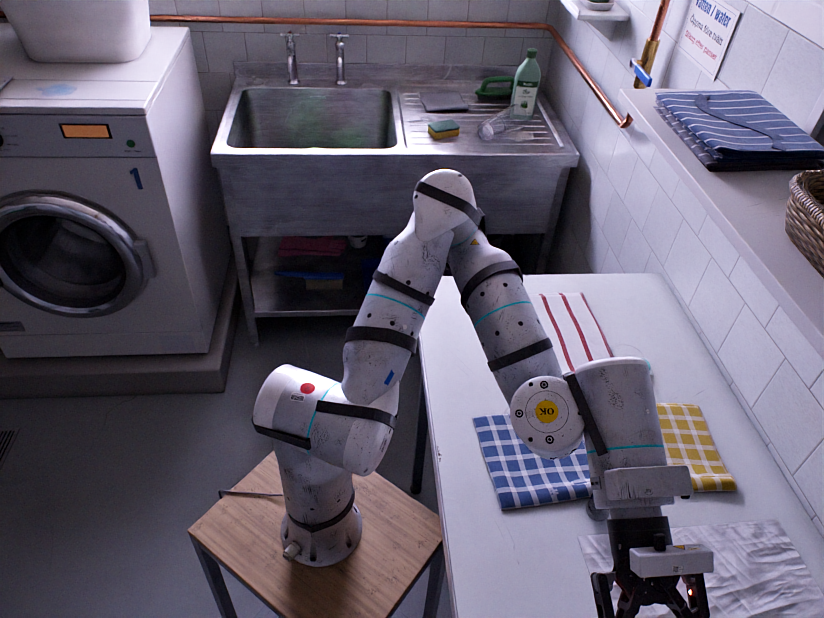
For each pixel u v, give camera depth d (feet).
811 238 2.481
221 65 7.719
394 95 7.593
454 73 7.954
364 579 3.746
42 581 5.935
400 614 5.372
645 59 5.043
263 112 7.808
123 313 7.019
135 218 6.188
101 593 5.873
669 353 4.438
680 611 2.441
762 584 3.199
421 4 7.414
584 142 6.815
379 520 4.037
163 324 7.178
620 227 5.936
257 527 3.966
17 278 6.463
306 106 7.801
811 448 3.501
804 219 2.521
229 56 7.653
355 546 3.885
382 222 7.067
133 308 6.980
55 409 7.447
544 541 3.327
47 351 7.337
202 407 7.560
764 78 3.837
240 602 5.863
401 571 3.792
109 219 6.080
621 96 3.827
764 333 3.880
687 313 4.770
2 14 7.002
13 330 7.063
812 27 3.455
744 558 3.300
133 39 6.073
